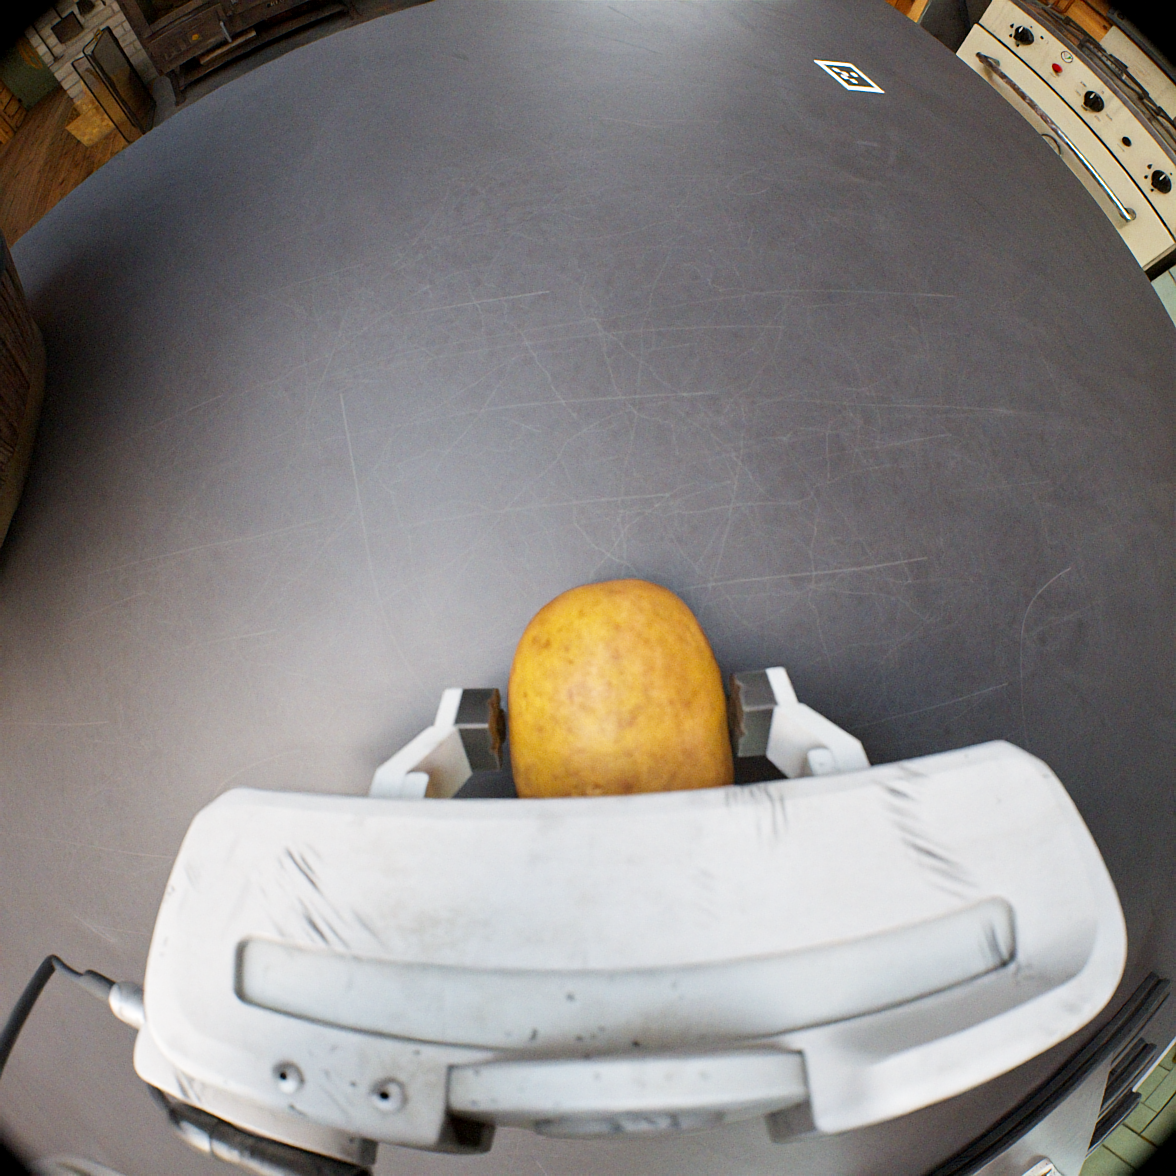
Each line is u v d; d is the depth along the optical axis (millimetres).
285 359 210
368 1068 61
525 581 205
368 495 205
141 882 183
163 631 196
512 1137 178
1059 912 63
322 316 212
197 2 697
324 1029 67
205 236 216
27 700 188
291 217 218
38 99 1175
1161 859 204
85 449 202
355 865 97
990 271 234
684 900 87
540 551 206
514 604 204
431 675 200
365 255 216
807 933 78
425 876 95
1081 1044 187
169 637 196
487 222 220
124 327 209
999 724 207
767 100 240
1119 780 207
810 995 70
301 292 213
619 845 99
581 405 212
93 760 188
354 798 113
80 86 879
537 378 212
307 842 101
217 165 222
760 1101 56
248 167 222
